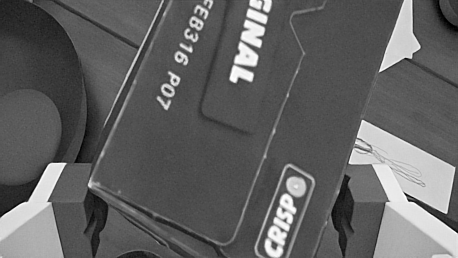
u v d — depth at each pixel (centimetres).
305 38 10.8
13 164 54.2
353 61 10.7
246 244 10.0
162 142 10.2
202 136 10.3
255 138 10.3
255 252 10.0
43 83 56.8
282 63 10.6
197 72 10.5
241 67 10.5
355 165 11.5
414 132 59.0
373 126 58.8
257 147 10.3
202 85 10.4
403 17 64.5
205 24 10.7
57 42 53.4
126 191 10.0
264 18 10.7
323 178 10.3
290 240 10.1
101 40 61.2
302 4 10.8
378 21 10.9
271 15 10.8
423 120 59.6
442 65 62.4
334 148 10.4
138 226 10.2
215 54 10.6
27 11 51.3
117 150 10.2
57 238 10.6
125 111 10.3
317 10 10.9
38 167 54.3
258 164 10.2
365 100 10.6
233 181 10.1
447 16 62.3
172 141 10.2
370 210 10.4
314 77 10.7
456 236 9.2
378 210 10.4
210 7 10.7
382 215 10.5
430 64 62.4
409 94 60.7
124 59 60.4
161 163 10.1
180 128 10.3
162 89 10.4
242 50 10.6
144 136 10.2
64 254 10.9
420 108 60.1
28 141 55.3
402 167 57.3
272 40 10.7
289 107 10.5
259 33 10.7
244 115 10.4
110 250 52.4
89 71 59.6
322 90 10.6
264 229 10.1
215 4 10.8
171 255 52.6
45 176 10.9
